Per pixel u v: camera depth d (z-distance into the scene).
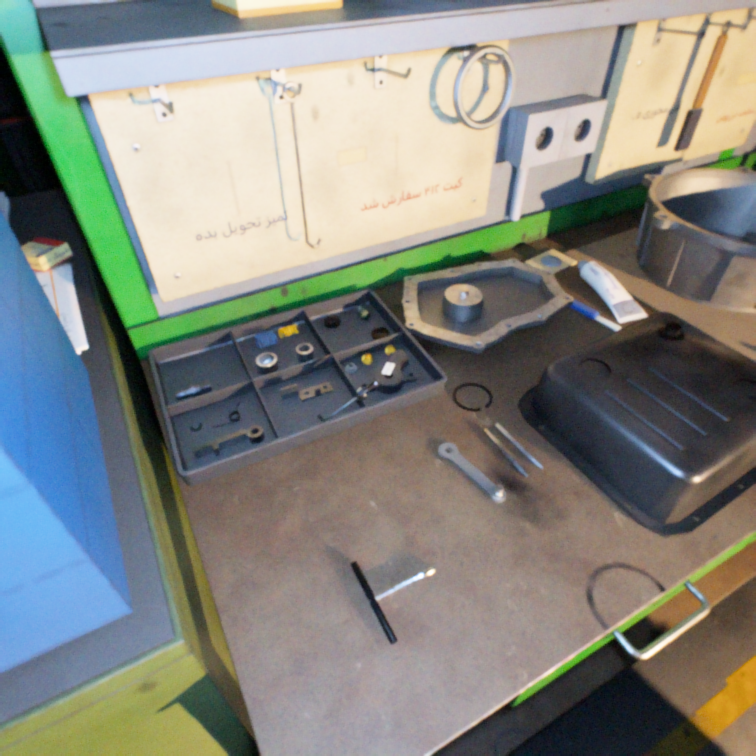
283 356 0.788
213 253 0.718
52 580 0.367
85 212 0.639
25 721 0.389
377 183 0.775
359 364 0.774
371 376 0.754
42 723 0.401
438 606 0.514
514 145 0.861
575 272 0.965
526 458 0.648
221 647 0.674
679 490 0.544
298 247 0.777
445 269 0.975
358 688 0.462
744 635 1.331
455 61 0.718
